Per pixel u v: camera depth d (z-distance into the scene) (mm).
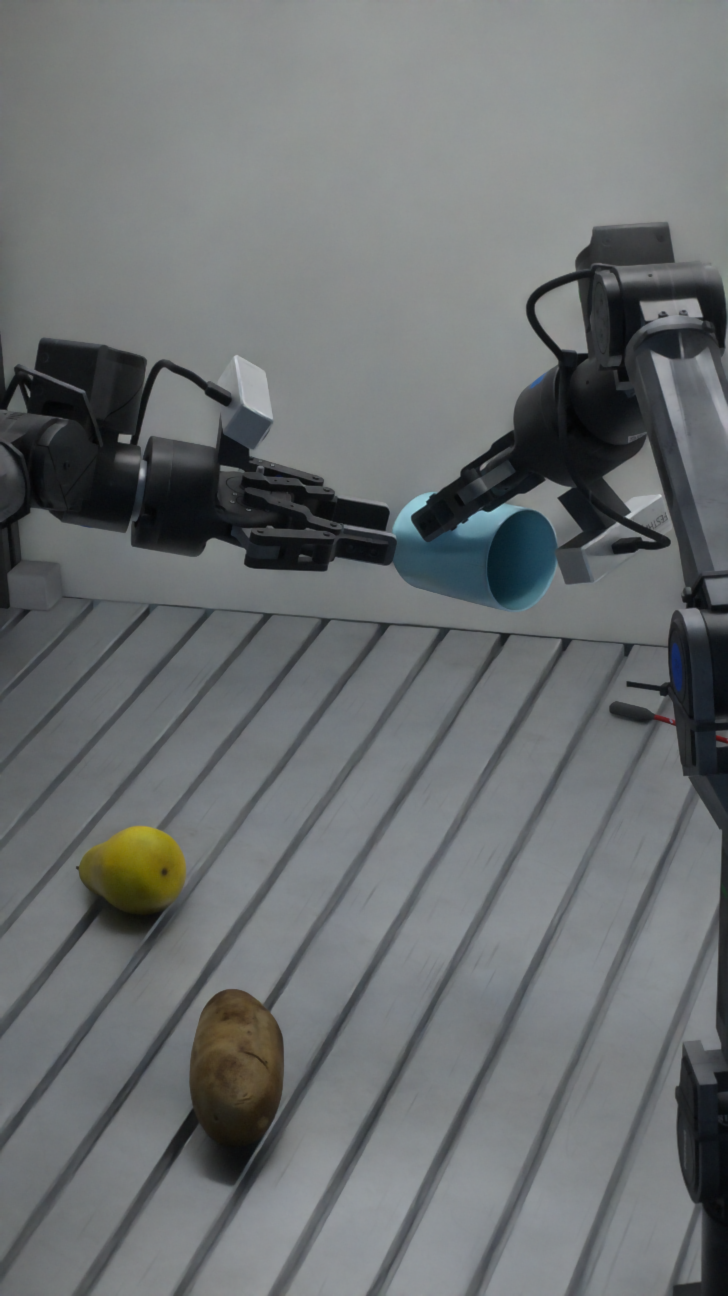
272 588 2655
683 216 2400
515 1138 1846
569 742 2387
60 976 2060
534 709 2449
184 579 2678
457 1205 1779
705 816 2253
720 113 2357
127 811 2300
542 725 2419
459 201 2453
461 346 2505
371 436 2564
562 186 2421
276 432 2590
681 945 2067
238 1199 1816
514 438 1846
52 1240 1762
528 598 1921
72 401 1856
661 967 2039
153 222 2544
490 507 1861
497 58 2394
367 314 2519
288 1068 1934
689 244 2408
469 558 1884
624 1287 1696
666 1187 1789
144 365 1894
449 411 2532
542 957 2083
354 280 2510
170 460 1880
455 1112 1876
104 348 1857
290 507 1897
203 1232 1763
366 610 2635
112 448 1879
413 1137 1851
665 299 1673
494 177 2435
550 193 2426
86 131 2529
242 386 1866
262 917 2129
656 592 2543
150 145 2516
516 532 1942
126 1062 1949
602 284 1687
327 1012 2000
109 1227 1772
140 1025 1993
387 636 2607
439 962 2058
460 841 2230
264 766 2366
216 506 1887
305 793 2317
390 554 1914
